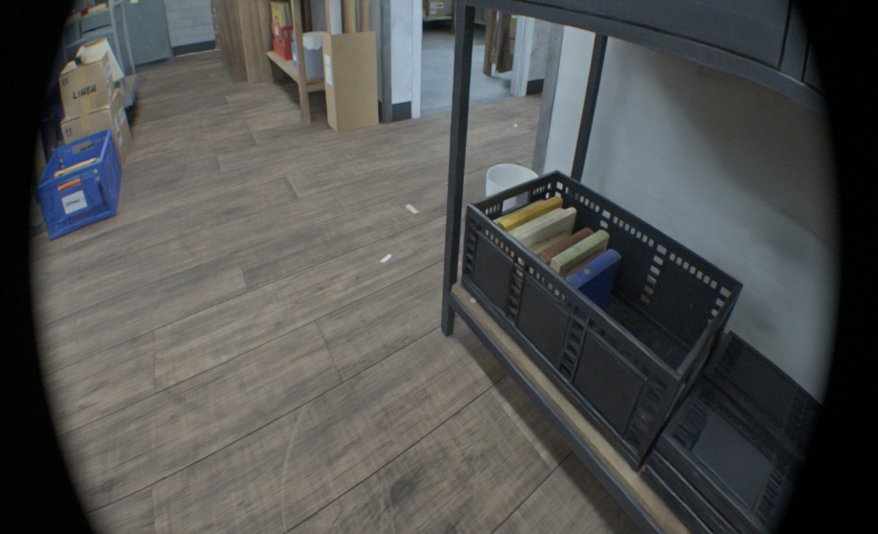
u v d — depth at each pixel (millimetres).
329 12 2069
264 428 836
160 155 1965
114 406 826
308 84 2291
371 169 1904
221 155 1973
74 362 900
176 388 890
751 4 327
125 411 821
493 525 711
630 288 938
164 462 746
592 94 1080
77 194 1343
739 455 532
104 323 1024
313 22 3255
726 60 366
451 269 976
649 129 1020
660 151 1006
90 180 1371
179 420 826
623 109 1074
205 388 900
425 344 1054
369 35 2170
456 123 812
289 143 2122
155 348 978
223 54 3219
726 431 566
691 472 529
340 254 1352
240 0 2798
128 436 775
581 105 1195
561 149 1304
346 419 870
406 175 1870
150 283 1178
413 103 2491
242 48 3056
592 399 687
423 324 1111
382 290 1216
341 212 1573
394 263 1327
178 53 4168
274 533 673
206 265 1266
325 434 838
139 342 987
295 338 1046
